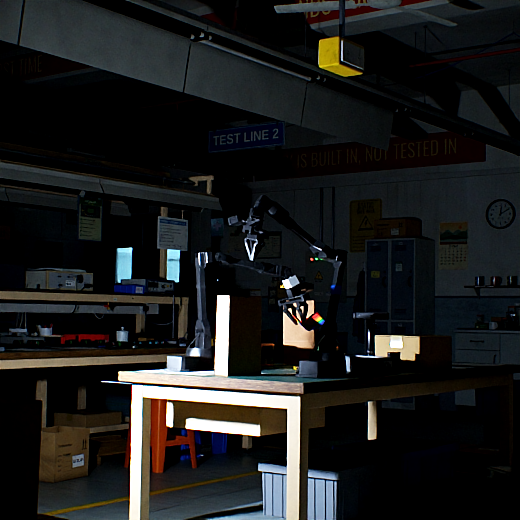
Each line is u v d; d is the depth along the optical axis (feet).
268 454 22.325
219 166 37.949
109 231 45.317
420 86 34.022
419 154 35.532
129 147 34.005
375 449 15.083
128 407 33.045
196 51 19.558
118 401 35.248
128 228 44.613
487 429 18.024
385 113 25.594
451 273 34.579
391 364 12.007
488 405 18.346
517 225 33.239
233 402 10.854
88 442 19.040
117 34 17.834
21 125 30.234
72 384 32.801
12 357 16.881
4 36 15.911
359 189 36.961
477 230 34.082
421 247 34.144
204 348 12.117
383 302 34.406
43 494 17.047
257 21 24.427
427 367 12.668
